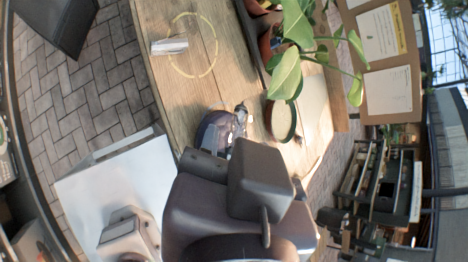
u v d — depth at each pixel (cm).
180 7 50.2
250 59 62.9
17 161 37.1
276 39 51.0
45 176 59.7
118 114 100.6
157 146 57.3
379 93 65.1
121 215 42.8
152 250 40.3
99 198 42.6
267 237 5.6
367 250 162.3
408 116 50.6
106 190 44.7
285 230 7.2
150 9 45.0
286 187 7.1
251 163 8.0
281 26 58.8
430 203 205.6
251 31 57.3
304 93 78.9
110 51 100.1
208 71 53.5
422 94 395.2
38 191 49.6
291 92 37.1
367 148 278.0
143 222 46.7
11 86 41.4
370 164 239.4
